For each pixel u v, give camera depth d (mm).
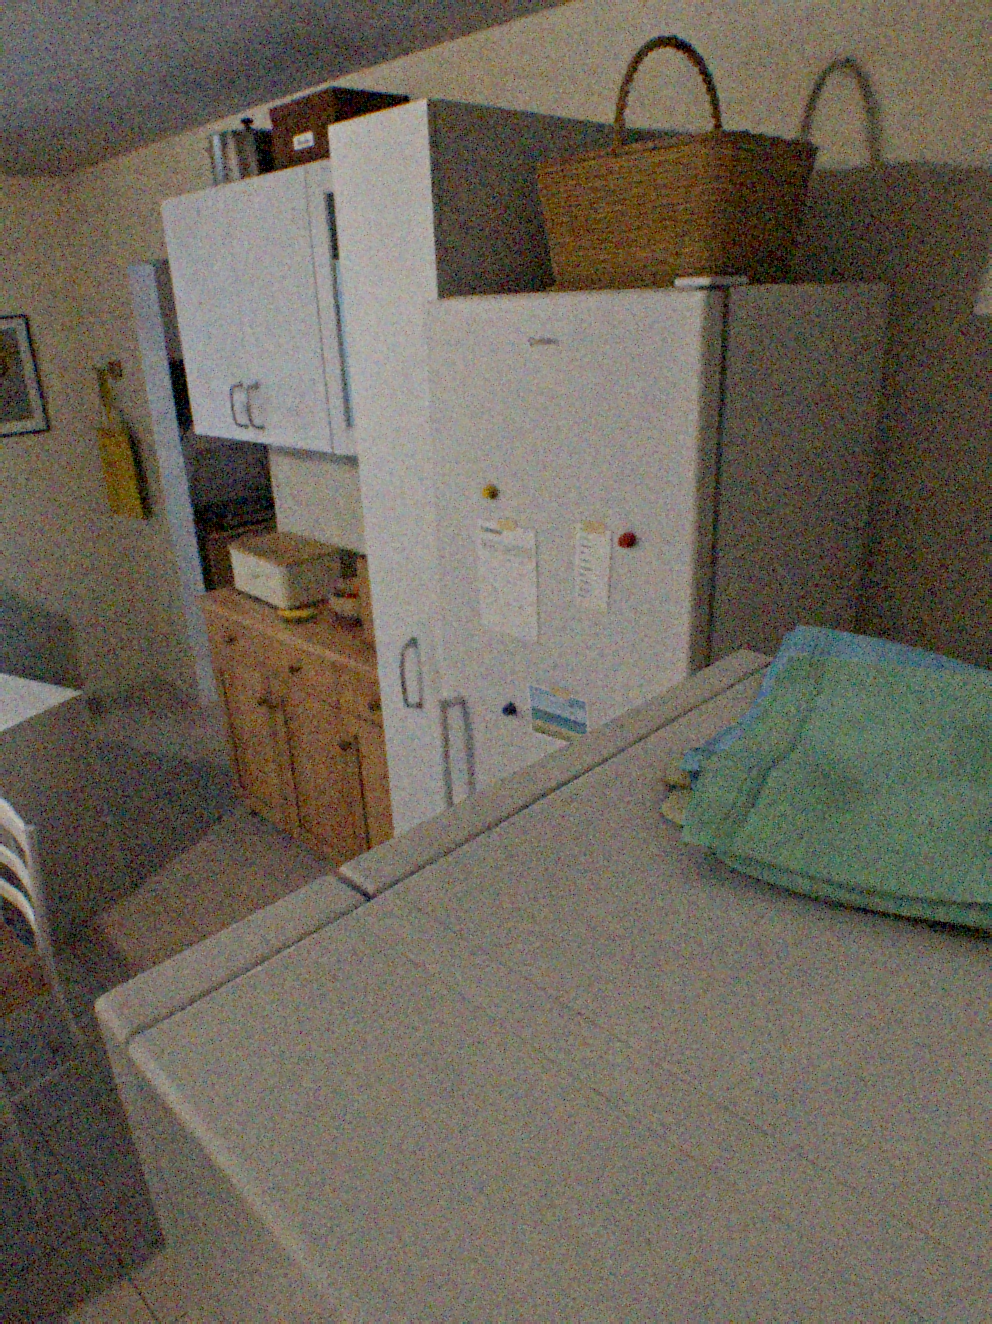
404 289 1698
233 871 3143
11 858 2032
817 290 1395
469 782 1912
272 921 367
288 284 2369
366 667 2462
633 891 372
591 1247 232
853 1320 210
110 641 4605
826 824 369
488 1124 269
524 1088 281
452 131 1570
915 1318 210
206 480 4764
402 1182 252
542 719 1681
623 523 1408
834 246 1665
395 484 1896
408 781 2209
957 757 409
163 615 4482
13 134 2907
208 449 4728
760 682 561
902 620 1791
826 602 1702
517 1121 270
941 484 1658
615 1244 232
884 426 1701
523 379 1465
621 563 1435
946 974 318
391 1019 311
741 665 592
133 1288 1782
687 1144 259
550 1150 260
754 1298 217
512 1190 248
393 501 1918
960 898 324
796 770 402
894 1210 237
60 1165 2057
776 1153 255
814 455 1521
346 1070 291
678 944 341
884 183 1568
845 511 1664
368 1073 289
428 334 1593
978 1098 268
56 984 2009
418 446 1806
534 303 1401
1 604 4177
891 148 1541
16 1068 2336
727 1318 213
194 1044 303
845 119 1580
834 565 1688
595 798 442
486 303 1474
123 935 2837
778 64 1632
